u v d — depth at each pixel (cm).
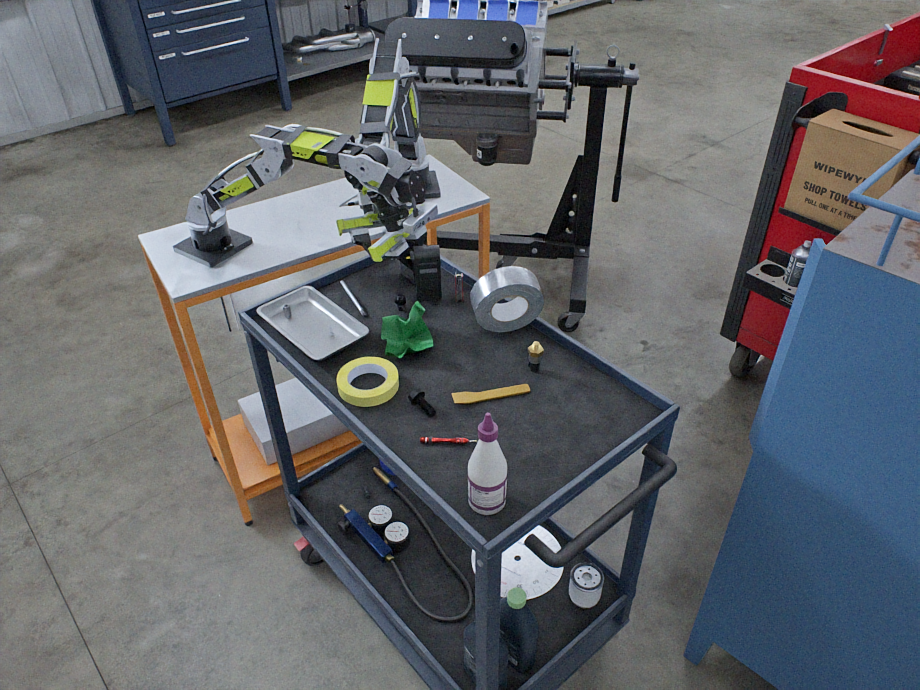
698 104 479.9
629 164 413.3
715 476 236.9
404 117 188.1
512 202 381.2
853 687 151.9
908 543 126.4
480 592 121.9
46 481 239.9
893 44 236.4
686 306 308.5
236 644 195.0
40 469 243.9
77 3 438.7
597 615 170.5
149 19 399.9
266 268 179.5
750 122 455.9
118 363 285.7
